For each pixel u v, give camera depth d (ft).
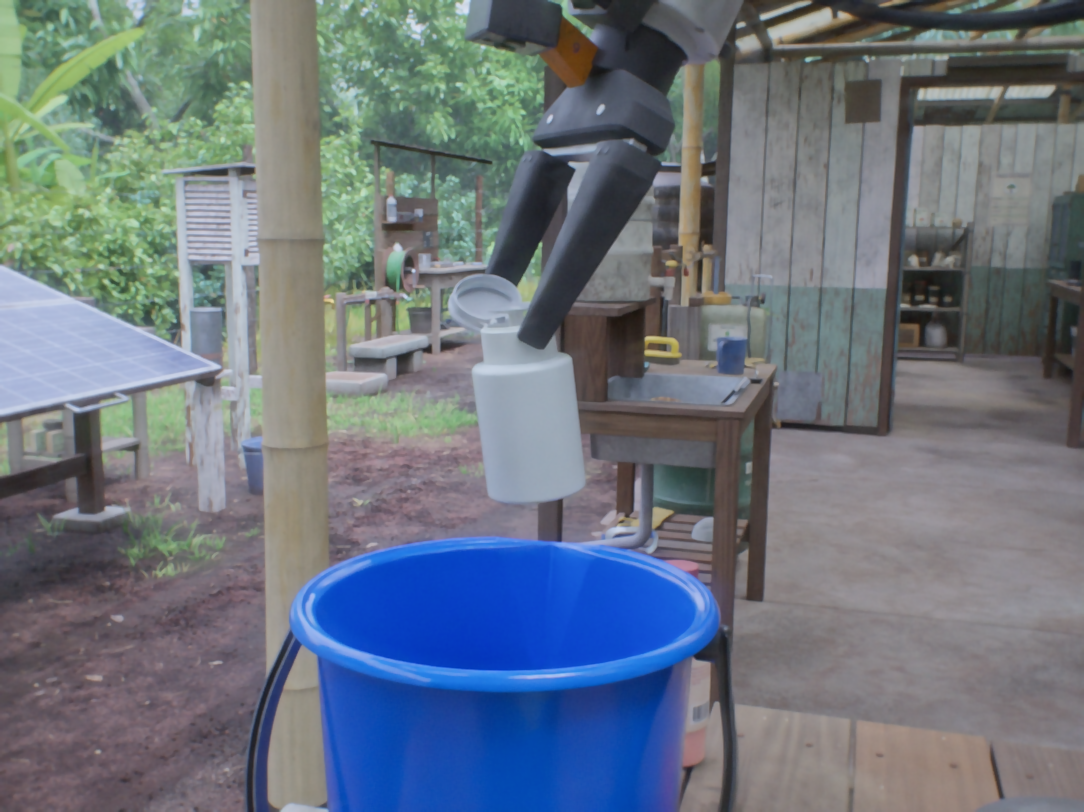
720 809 2.136
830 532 15.320
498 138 129.008
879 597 12.666
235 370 19.870
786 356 22.908
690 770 3.577
